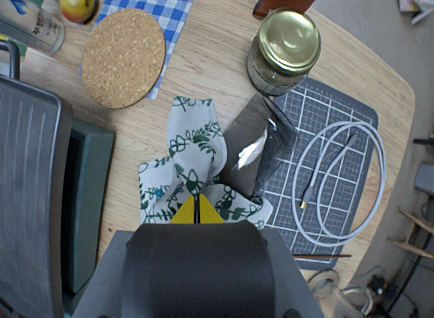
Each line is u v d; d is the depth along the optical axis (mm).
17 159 155
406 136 256
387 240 1024
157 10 245
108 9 245
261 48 163
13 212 163
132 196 283
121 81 251
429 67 860
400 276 1044
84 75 250
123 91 252
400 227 1022
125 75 249
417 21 819
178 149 200
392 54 873
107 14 246
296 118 258
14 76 127
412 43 848
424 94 891
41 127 149
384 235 1032
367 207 275
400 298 964
